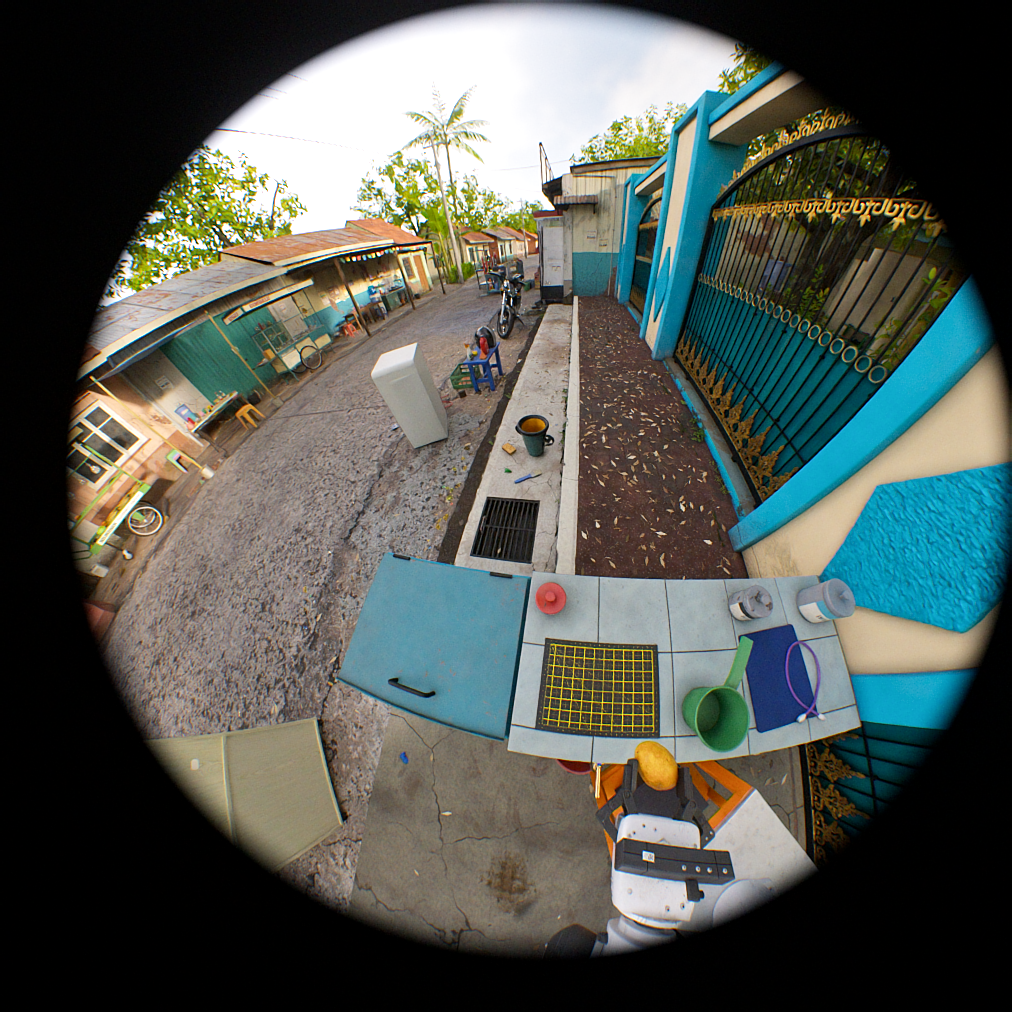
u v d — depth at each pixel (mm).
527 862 487
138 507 1467
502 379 2953
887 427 338
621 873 103
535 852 517
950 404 198
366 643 538
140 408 1808
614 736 382
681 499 1214
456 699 459
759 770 598
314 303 5290
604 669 478
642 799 495
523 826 595
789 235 2593
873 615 344
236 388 3738
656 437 1537
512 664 512
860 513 420
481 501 1537
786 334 819
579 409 1784
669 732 372
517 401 2241
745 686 398
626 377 2070
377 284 7600
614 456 1450
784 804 461
